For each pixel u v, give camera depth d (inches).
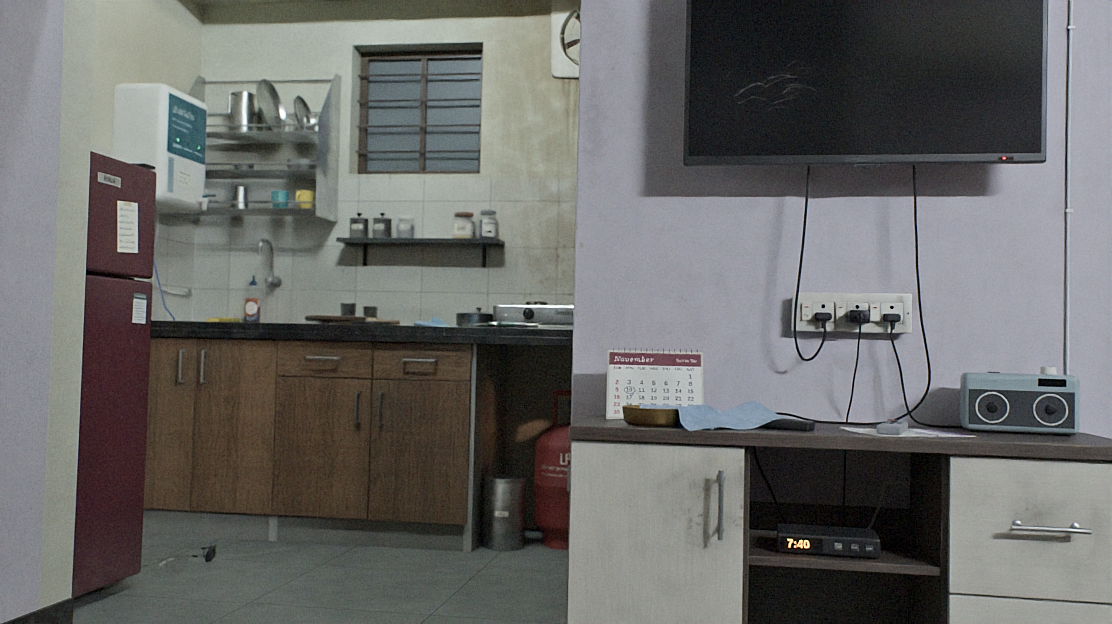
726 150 86.43
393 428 153.93
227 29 186.29
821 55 85.47
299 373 156.70
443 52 184.00
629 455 77.85
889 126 84.35
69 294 104.12
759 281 90.52
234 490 157.64
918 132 83.95
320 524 156.25
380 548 153.38
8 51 94.91
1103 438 79.00
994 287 87.32
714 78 86.83
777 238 90.42
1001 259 87.32
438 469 152.55
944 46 83.90
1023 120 82.68
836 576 87.60
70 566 105.19
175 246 179.17
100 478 118.22
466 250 177.39
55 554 102.80
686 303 91.49
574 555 78.22
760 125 86.05
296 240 182.53
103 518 118.96
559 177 175.23
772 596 88.39
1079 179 86.58
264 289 183.15
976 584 73.47
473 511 153.07
